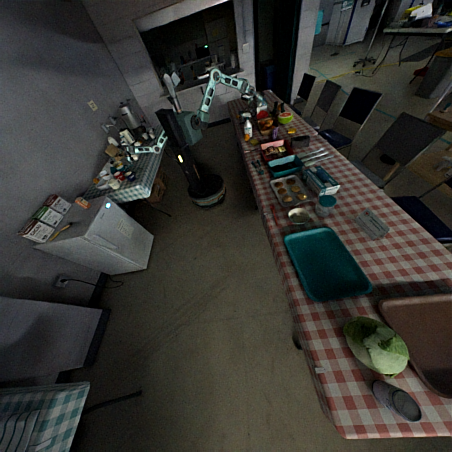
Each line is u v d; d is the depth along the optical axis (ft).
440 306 1.964
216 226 6.613
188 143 5.174
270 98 7.648
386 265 2.365
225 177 8.551
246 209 6.824
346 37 19.001
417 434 1.482
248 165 4.686
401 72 11.689
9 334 3.150
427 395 1.599
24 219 4.221
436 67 8.220
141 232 6.107
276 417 3.223
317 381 1.934
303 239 2.890
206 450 3.162
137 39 9.090
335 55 18.141
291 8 9.342
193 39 18.679
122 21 8.538
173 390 3.810
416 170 5.058
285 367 3.633
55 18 6.344
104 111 7.988
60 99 5.865
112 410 3.830
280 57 11.963
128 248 5.271
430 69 8.455
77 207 4.739
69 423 2.346
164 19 9.004
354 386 1.735
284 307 4.346
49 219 4.237
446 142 6.664
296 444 2.977
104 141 7.577
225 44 18.364
